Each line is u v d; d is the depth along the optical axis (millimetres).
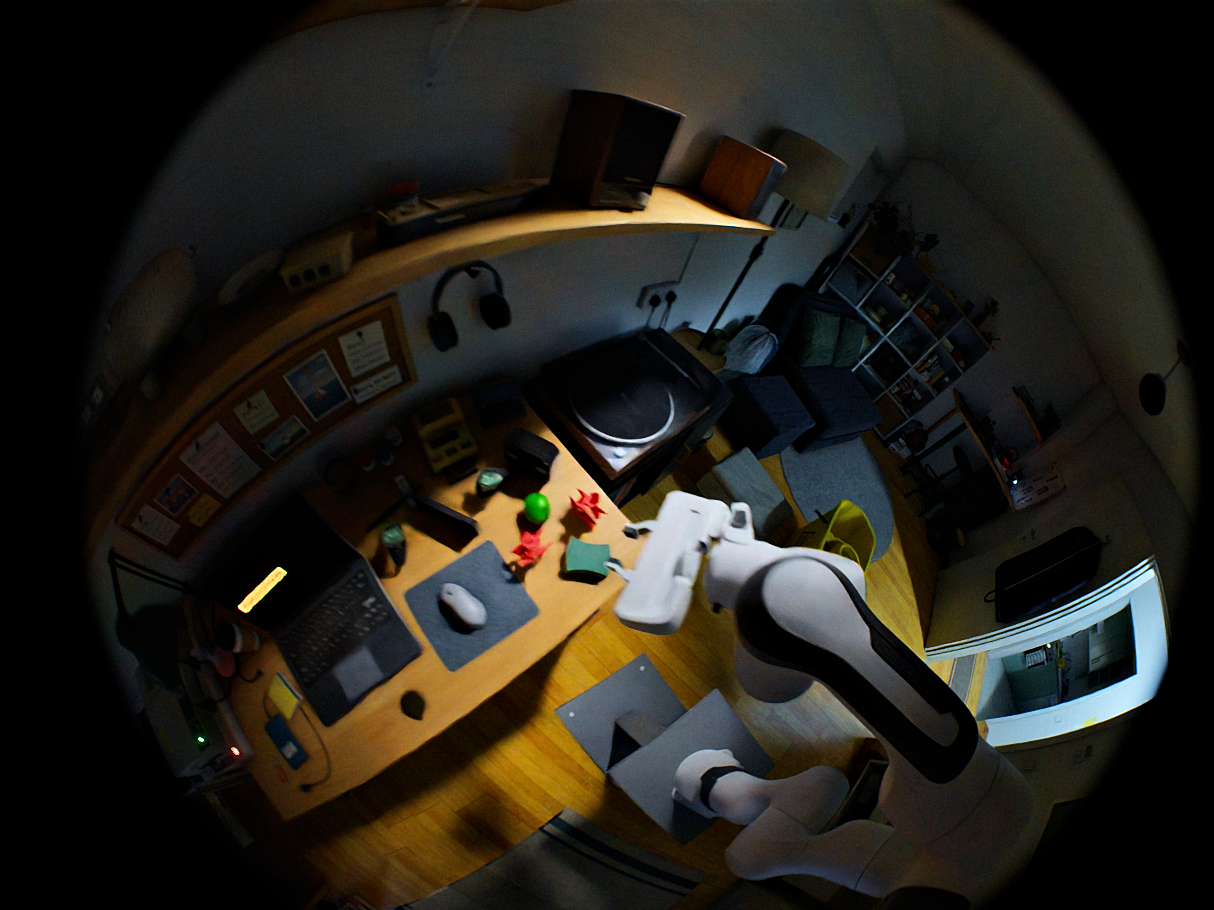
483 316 590
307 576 376
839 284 2240
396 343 491
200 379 98
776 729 1172
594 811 812
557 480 714
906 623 1710
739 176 548
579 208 377
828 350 1977
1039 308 1042
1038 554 1004
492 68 190
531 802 773
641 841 757
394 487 583
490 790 754
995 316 1468
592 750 959
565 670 1117
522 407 760
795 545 1538
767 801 336
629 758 541
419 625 476
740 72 359
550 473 661
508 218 313
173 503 156
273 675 278
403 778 646
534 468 667
